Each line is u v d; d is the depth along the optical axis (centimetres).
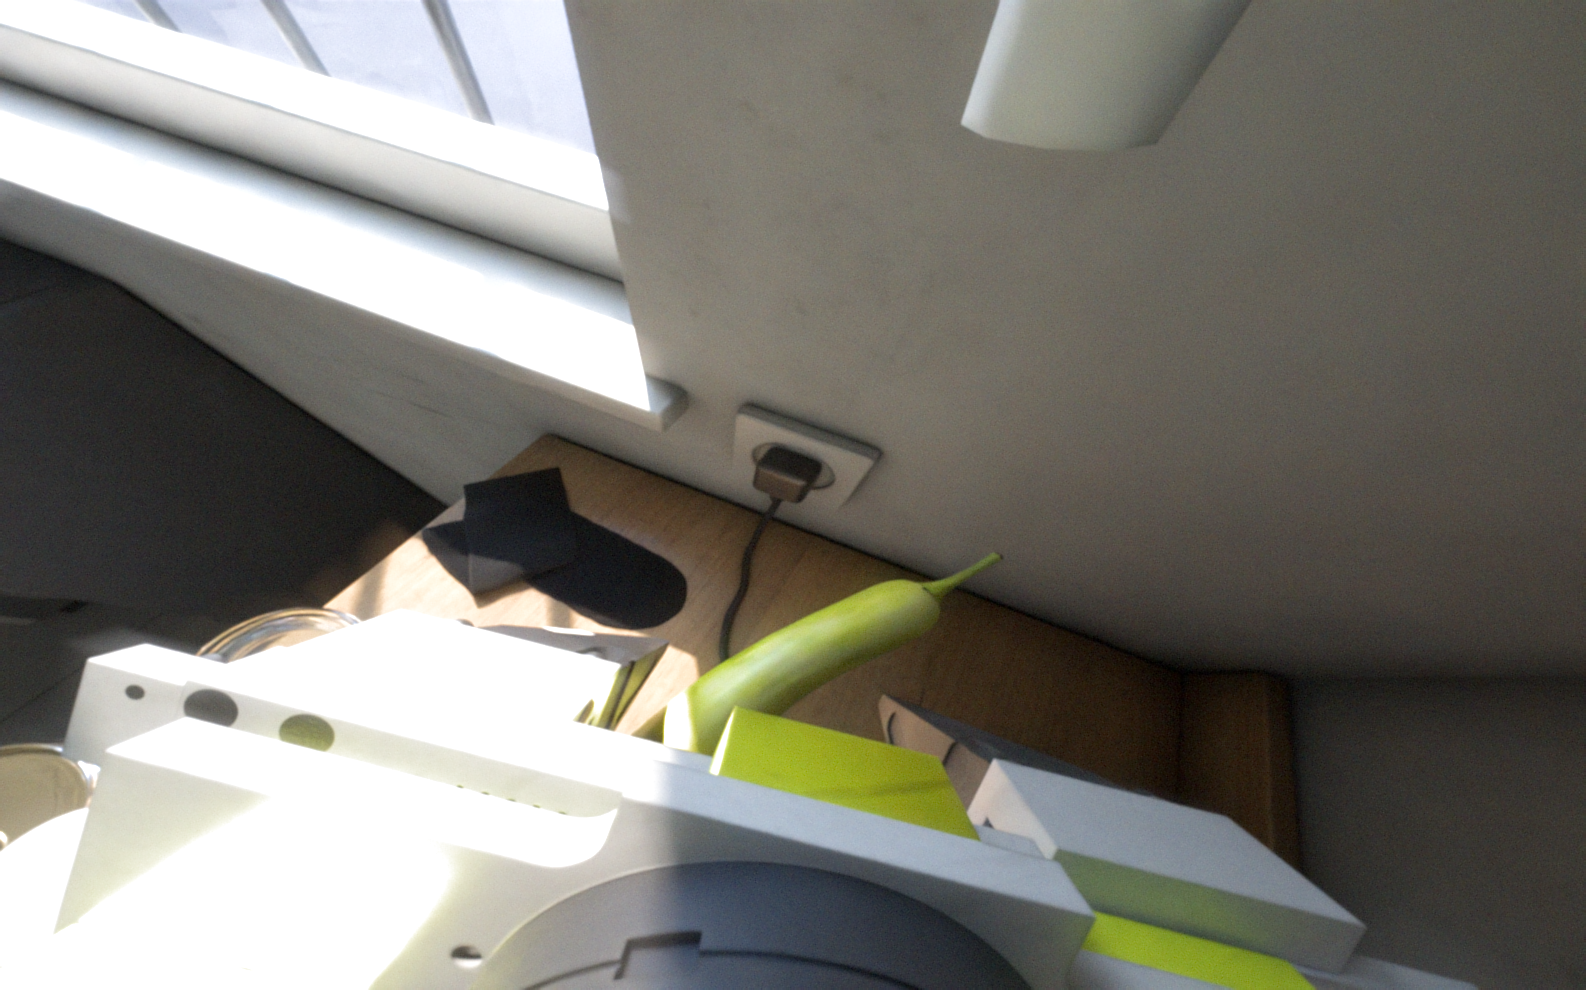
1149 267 13.1
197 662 7.0
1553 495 14.4
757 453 29.9
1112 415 17.9
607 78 14.1
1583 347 11.1
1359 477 16.3
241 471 75.4
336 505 93.4
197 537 75.3
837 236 15.8
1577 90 8.2
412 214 35.5
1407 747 24.3
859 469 26.2
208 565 79.1
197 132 36.4
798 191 14.9
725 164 15.0
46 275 52.4
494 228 33.3
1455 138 9.1
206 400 66.5
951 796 5.4
